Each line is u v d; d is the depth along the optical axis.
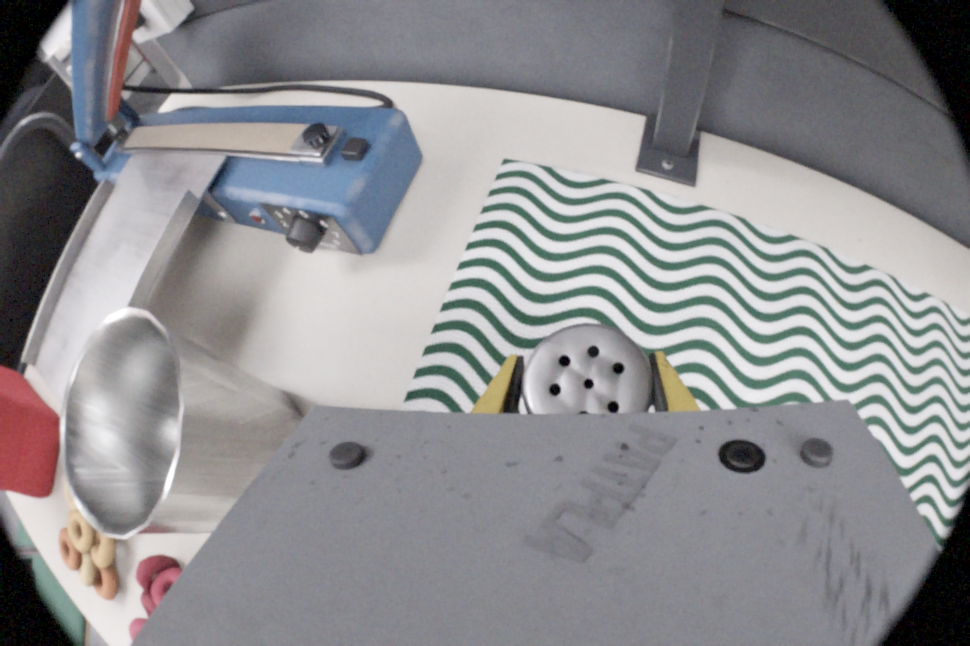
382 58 0.325
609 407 0.220
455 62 0.309
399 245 0.277
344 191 0.229
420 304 0.260
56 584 0.528
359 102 0.336
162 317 0.296
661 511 0.055
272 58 0.352
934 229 0.214
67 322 0.234
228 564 0.052
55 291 0.245
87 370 0.161
